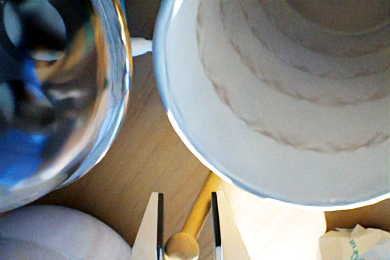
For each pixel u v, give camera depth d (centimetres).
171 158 35.0
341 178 20.7
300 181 21.0
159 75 19.6
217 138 21.2
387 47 25.8
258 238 35.9
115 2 24.8
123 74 26.1
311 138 22.7
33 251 33.1
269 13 26.8
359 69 25.7
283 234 35.2
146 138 34.8
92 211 38.6
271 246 35.9
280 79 24.9
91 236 35.3
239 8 24.5
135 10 31.3
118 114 27.2
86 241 34.8
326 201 20.1
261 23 26.0
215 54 22.7
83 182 37.7
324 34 28.2
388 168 19.9
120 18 25.1
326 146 22.3
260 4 26.3
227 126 21.8
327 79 25.5
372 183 19.8
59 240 34.1
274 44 26.1
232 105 22.5
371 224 33.2
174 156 34.8
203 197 25.6
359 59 26.3
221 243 22.5
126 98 26.8
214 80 22.3
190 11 20.4
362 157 21.2
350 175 20.7
